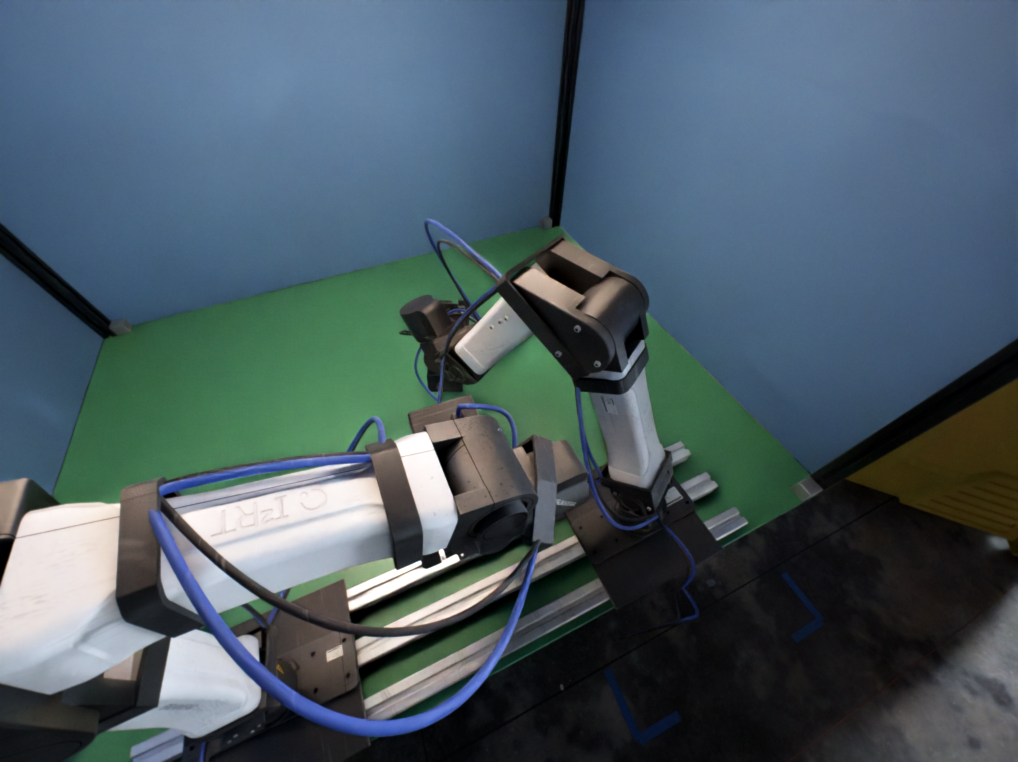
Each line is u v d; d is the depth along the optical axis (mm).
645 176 813
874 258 492
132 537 155
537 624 517
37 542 149
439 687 471
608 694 1150
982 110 372
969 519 1256
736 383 768
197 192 799
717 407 771
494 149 986
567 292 340
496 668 507
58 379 752
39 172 682
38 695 147
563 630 533
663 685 1162
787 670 1182
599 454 706
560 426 745
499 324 433
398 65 781
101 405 784
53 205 722
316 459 198
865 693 1145
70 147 676
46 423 696
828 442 629
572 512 602
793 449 695
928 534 1436
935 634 1236
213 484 673
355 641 502
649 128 761
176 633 173
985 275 406
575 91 933
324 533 185
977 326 424
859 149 470
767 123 557
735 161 620
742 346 725
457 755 1068
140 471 690
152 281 886
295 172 845
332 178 883
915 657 1199
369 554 214
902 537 1430
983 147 379
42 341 745
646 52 709
